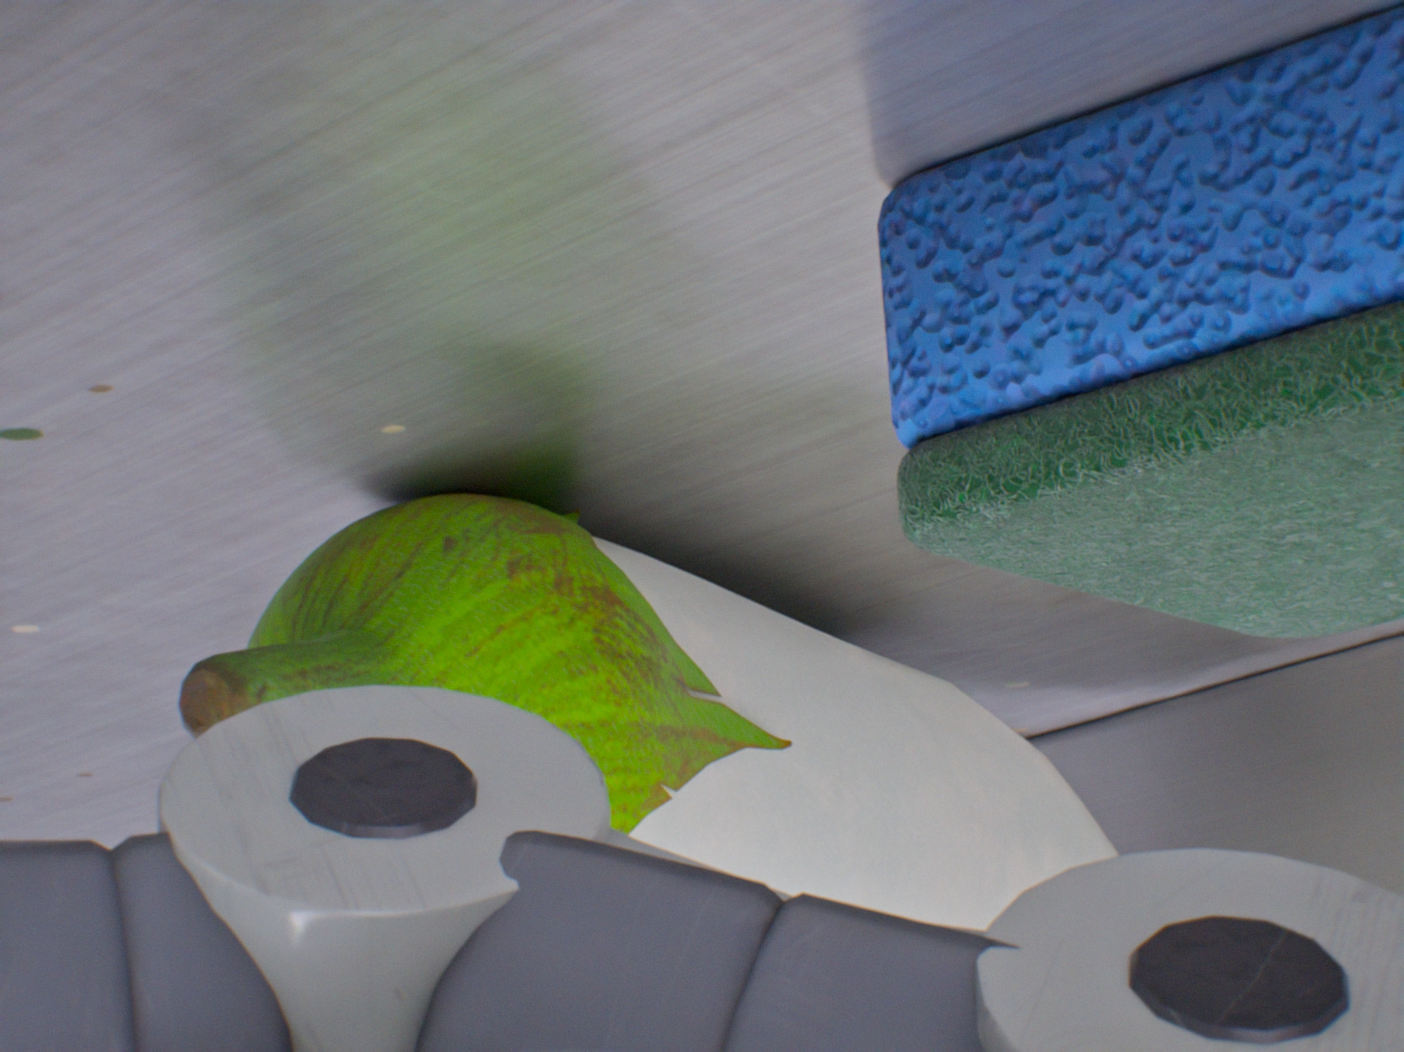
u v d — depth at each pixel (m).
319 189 0.333
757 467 0.421
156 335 0.367
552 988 0.177
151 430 0.395
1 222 0.336
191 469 0.409
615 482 0.424
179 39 0.300
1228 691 0.533
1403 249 0.302
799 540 0.451
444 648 0.399
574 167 0.331
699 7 0.300
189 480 0.413
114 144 0.320
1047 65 0.316
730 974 0.176
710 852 0.419
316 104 0.314
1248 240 0.311
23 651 0.479
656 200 0.340
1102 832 0.497
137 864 0.181
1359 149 0.306
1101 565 0.344
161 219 0.337
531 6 0.298
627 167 0.332
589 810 0.186
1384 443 0.312
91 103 0.311
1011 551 0.337
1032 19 0.306
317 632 0.405
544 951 0.178
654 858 0.180
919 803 0.450
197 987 0.179
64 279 0.350
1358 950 0.176
